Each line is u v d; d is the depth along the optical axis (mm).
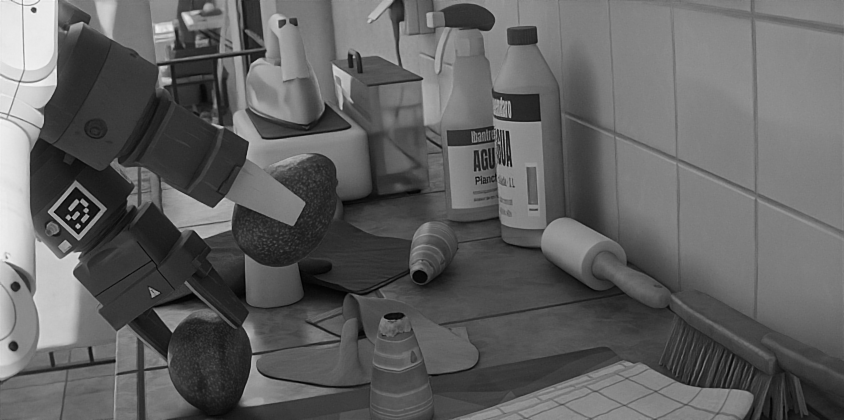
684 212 1036
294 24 1567
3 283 595
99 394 3217
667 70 1030
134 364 1028
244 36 4246
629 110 1133
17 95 698
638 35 1083
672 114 1033
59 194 855
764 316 904
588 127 1254
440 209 1463
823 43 761
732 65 903
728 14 896
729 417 772
